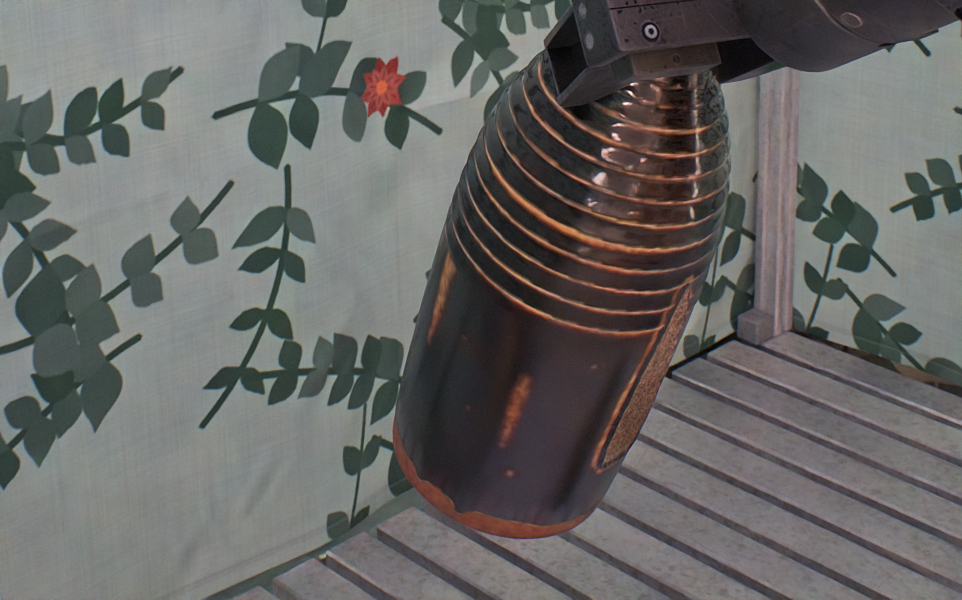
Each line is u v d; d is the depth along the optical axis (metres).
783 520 1.011
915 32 0.526
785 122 1.192
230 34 0.889
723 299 1.226
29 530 0.861
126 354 0.889
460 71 1.008
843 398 1.147
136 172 0.871
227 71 0.892
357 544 1.000
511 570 0.971
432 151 1.009
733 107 1.193
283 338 0.951
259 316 0.938
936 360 1.170
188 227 0.897
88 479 0.883
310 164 0.941
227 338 0.927
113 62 0.850
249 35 0.897
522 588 0.955
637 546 0.990
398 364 1.027
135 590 0.921
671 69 0.560
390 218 1.000
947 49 1.115
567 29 0.610
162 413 0.912
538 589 0.953
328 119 0.945
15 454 0.847
